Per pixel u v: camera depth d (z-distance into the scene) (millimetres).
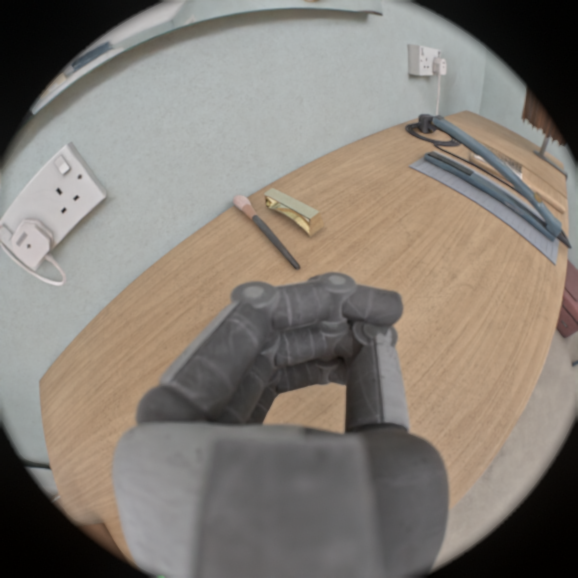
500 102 553
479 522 375
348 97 339
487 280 201
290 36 202
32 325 223
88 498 139
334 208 303
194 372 52
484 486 469
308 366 112
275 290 84
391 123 452
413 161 340
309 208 265
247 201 323
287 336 97
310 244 276
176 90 193
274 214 320
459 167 285
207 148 277
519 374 141
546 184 258
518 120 534
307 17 182
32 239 144
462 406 148
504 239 221
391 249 249
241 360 63
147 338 253
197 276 287
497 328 172
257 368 84
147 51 132
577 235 536
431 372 172
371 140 404
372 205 293
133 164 226
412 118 480
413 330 196
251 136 304
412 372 177
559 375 553
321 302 85
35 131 105
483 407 141
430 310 202
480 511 407
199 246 318
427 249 239
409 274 228
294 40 210
